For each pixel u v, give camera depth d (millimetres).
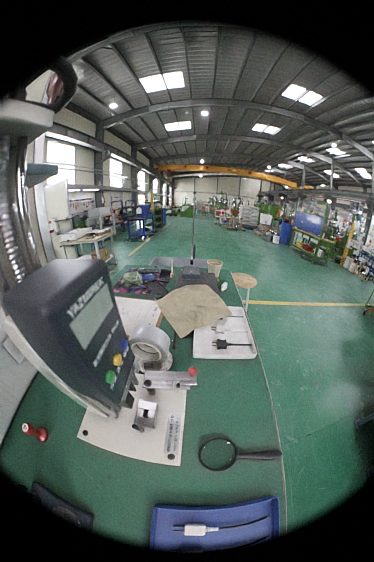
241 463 173
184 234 5523
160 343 356
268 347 1347
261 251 4198
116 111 3985
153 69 1679
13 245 70
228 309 612
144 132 7188
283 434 624
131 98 3266
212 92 3256
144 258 3272
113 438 200
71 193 4838
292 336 1449
